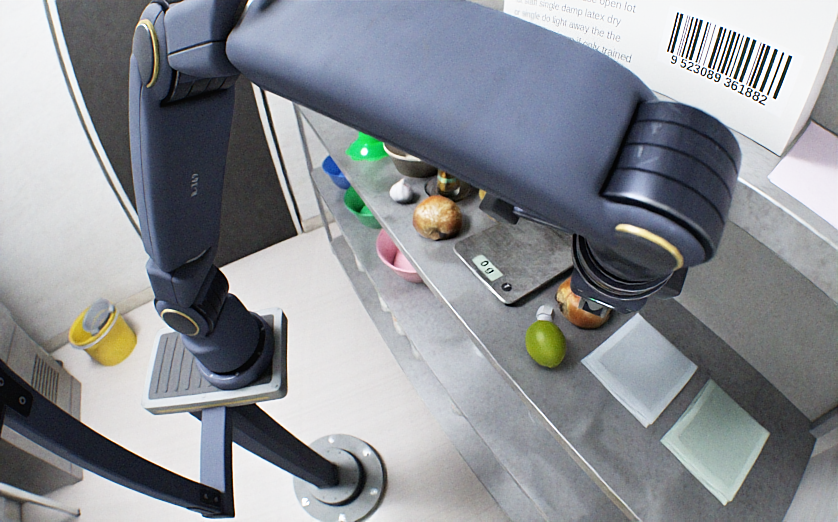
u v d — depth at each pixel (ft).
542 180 0.341
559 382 1.565
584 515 2.066
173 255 0.850
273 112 5.054
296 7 0.382
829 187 0.506
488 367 2.992
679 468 1.231
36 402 0.342
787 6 0.427
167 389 1.249
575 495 2.184
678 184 0.309
